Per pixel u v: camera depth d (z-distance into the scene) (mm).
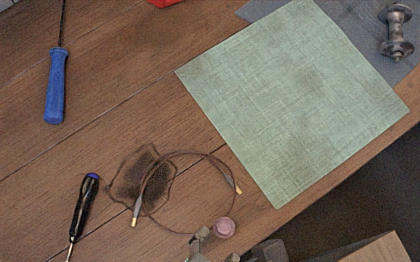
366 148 665
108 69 714
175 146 669
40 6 760
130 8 757
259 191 645
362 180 1564
